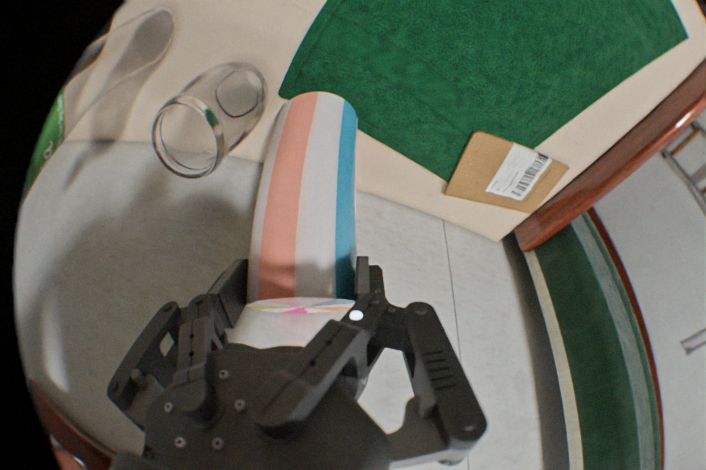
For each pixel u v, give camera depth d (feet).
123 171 0.361
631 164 0.557
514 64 0.435
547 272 0.911
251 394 0.187
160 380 0.196
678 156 2.147
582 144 0.637
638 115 0.475
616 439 0.485
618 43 0.283
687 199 2.101
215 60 0.328
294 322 0.532
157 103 0.340
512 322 0.913
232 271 0.354
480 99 0.538
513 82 0.482
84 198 0.231
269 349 0.241
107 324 0.248
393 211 0.869
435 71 0.472
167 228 0.431
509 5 0.290
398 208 0.890
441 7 0.318
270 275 0.353
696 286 1.946
